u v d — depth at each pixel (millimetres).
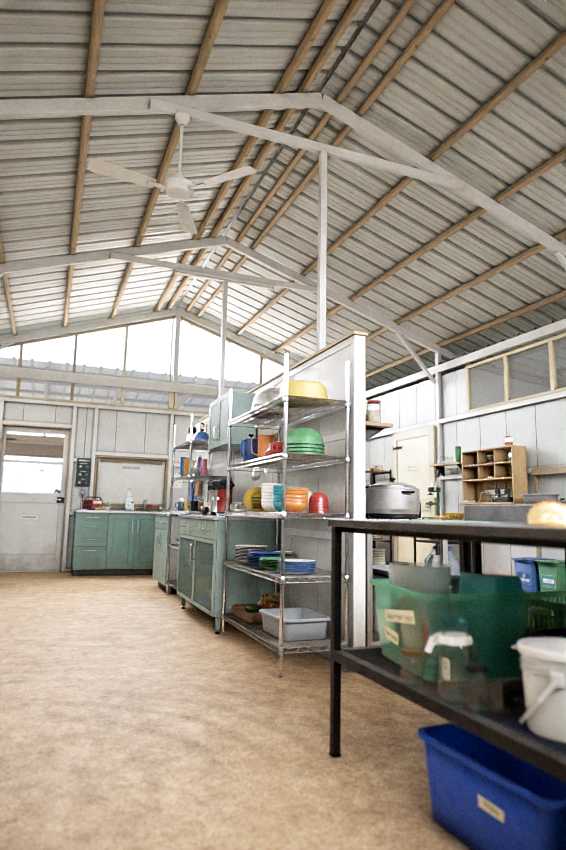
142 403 11340
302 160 5612
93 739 2371
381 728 2565
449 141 4759
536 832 1426
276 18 3880
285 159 5677
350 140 5201
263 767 2145
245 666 3556
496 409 6932
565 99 4170
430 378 8017
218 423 5656
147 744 2333
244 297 8788
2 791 1914
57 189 5209
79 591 6629
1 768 2084
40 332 8912
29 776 2027
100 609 5468
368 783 2034
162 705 2807
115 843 1631
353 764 2187
